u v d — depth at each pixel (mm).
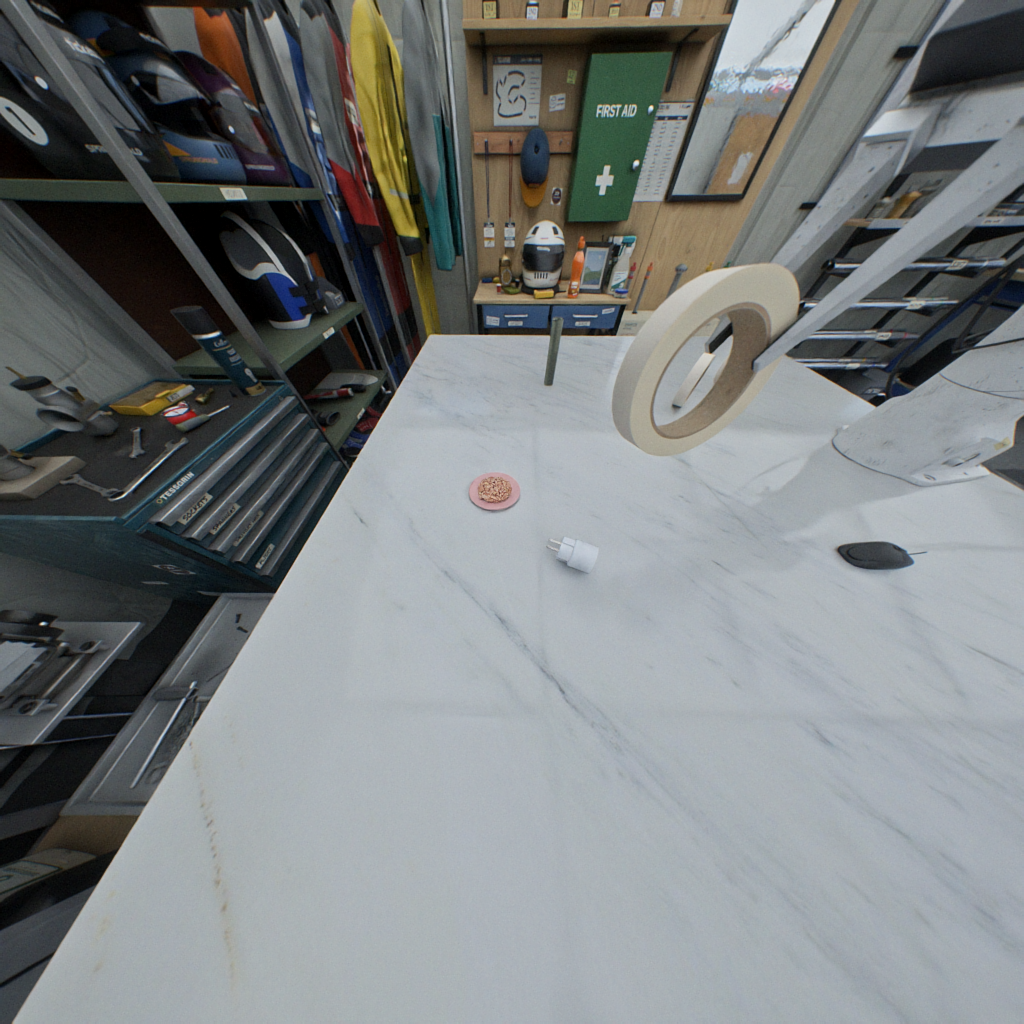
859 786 225
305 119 1054
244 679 273
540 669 277
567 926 182
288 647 292
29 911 462
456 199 1419
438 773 228
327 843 205
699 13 1082
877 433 467
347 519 406
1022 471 1787
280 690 267
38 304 698
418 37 890
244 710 257
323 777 227
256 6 828
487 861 199
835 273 1673
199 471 615
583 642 294
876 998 168
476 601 324
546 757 234
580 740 242
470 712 255
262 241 967
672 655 286
